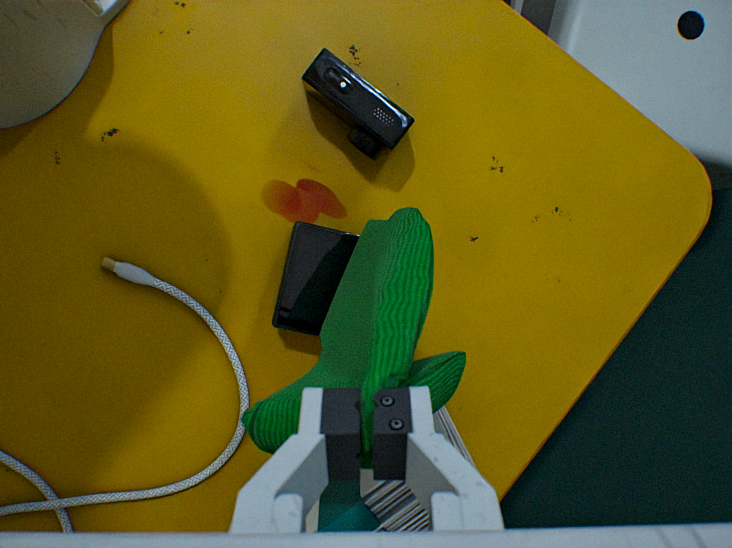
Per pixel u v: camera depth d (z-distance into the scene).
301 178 0.367
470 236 0.377
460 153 0.370
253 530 0.113
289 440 0.133
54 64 0.328
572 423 0.965
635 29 0.634
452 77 0.365
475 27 0.362
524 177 0.374
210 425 0.382
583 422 0.938
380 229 0.247
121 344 0.373
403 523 0.272
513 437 0.394
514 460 0.396
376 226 0.265
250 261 0.371
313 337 0.379
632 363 0.909
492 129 0.370
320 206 0.368
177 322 0.373
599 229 0.381
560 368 0.391
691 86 0.645
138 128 0.358
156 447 0.382
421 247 0.190
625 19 0.632
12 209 0.360
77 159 0.358
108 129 0.357
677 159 0.378
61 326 0.370
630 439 0.813
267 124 0.362
